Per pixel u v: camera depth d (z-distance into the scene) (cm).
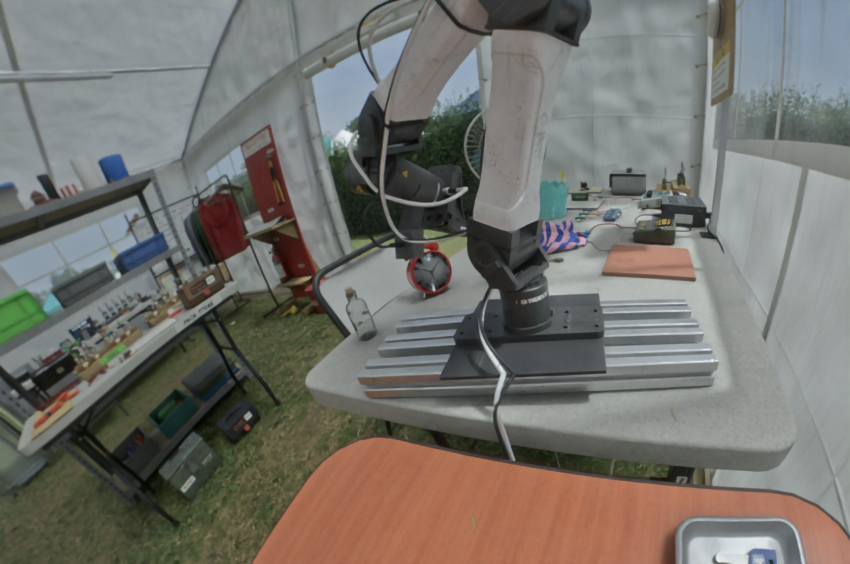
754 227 72.8
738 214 87.6
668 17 114.4
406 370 38.0
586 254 79.9
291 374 167.0
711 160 130.2
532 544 25.3
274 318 238.9
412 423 41.0
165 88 97.5
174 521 73.6
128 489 71.8
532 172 29.8
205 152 175.1
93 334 110.2
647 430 35.0
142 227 146.2
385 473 30.5
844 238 34.1
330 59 128.3
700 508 27.4
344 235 229.7
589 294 50.9
